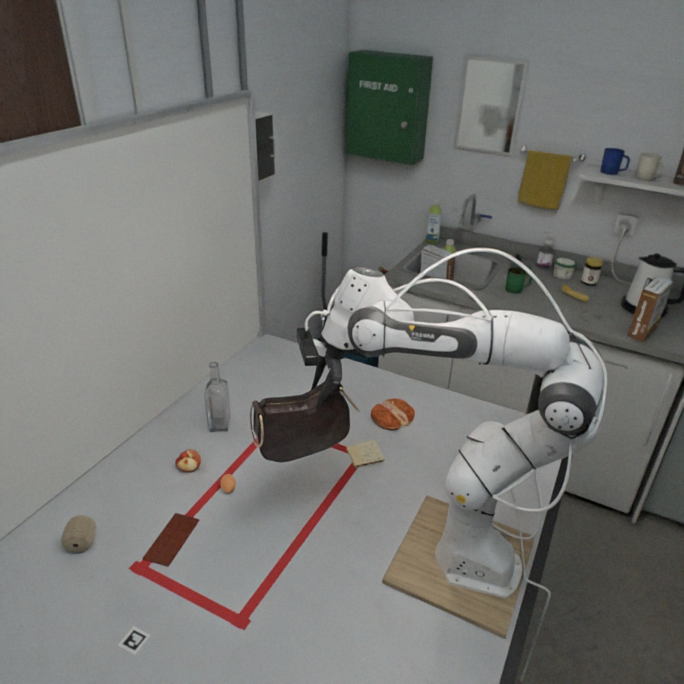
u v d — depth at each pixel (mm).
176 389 2058
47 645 1313
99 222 1568
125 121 1534
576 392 1055
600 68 2382
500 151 2700
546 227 2775
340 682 1270
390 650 1336
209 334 2150
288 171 2645
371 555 1553
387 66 2625
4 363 1421
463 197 2897
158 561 1502
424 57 2614
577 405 1048
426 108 2754
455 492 1271
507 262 2801
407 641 1355
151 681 1256
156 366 1930
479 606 1419
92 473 1762
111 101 1715
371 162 3040
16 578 1452
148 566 1496
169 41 1846
